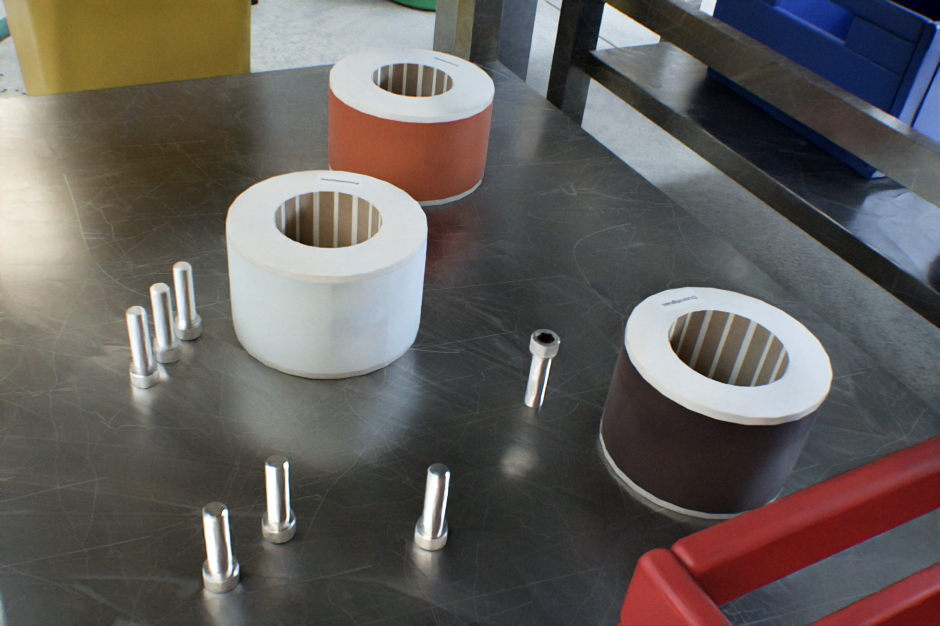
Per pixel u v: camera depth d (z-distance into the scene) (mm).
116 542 528
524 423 637
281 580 518
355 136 820
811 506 259
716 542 245
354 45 1648
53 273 718
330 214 692
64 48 1111
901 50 903
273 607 504
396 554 540
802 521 256
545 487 592
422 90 895
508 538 557
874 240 880
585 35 1177
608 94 1586
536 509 577
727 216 1294
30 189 809
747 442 541
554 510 578
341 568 528
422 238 642
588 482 599
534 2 1219
